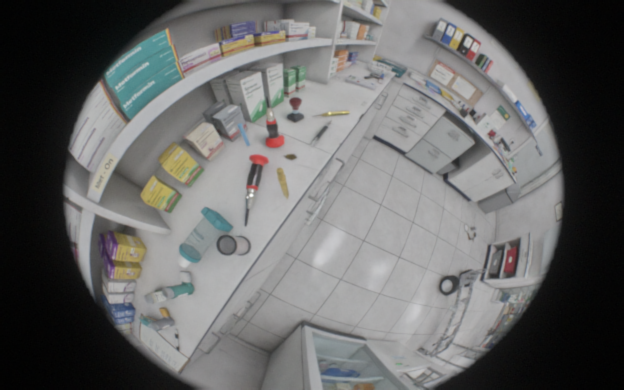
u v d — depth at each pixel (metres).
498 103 0.497
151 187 0.198
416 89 0.826
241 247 0.225
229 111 0.290
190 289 0.191
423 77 0.968
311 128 0.398
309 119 0.415
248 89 0.288
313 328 0.747
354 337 0.740
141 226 0.161
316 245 1.160
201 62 0.136
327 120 0.418
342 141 0.390
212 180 0.313
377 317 0.897
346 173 1.451
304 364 0.314
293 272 1.056
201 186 0.305
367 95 0.521
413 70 0.963
